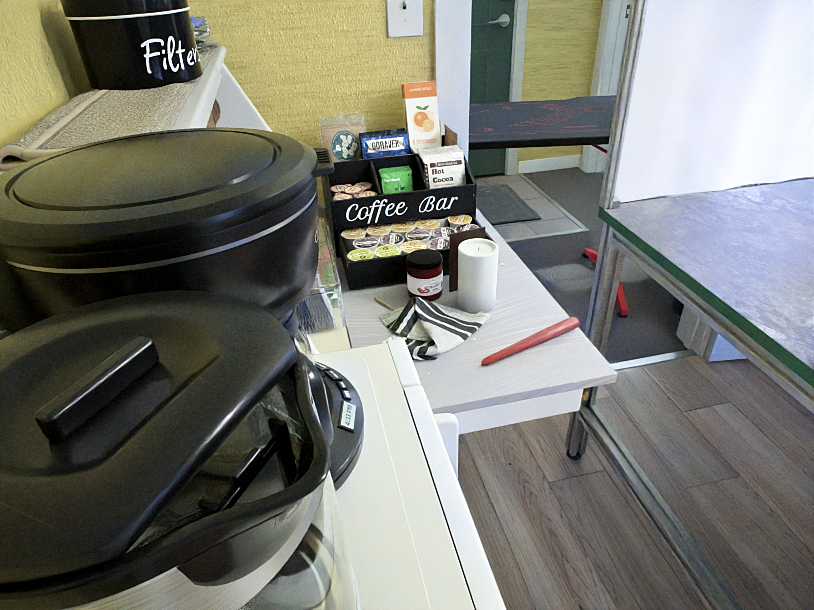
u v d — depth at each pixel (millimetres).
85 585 148
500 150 3570
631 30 1037
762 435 1690
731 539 1403
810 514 1454
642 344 2089
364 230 1130
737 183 1303
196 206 276
